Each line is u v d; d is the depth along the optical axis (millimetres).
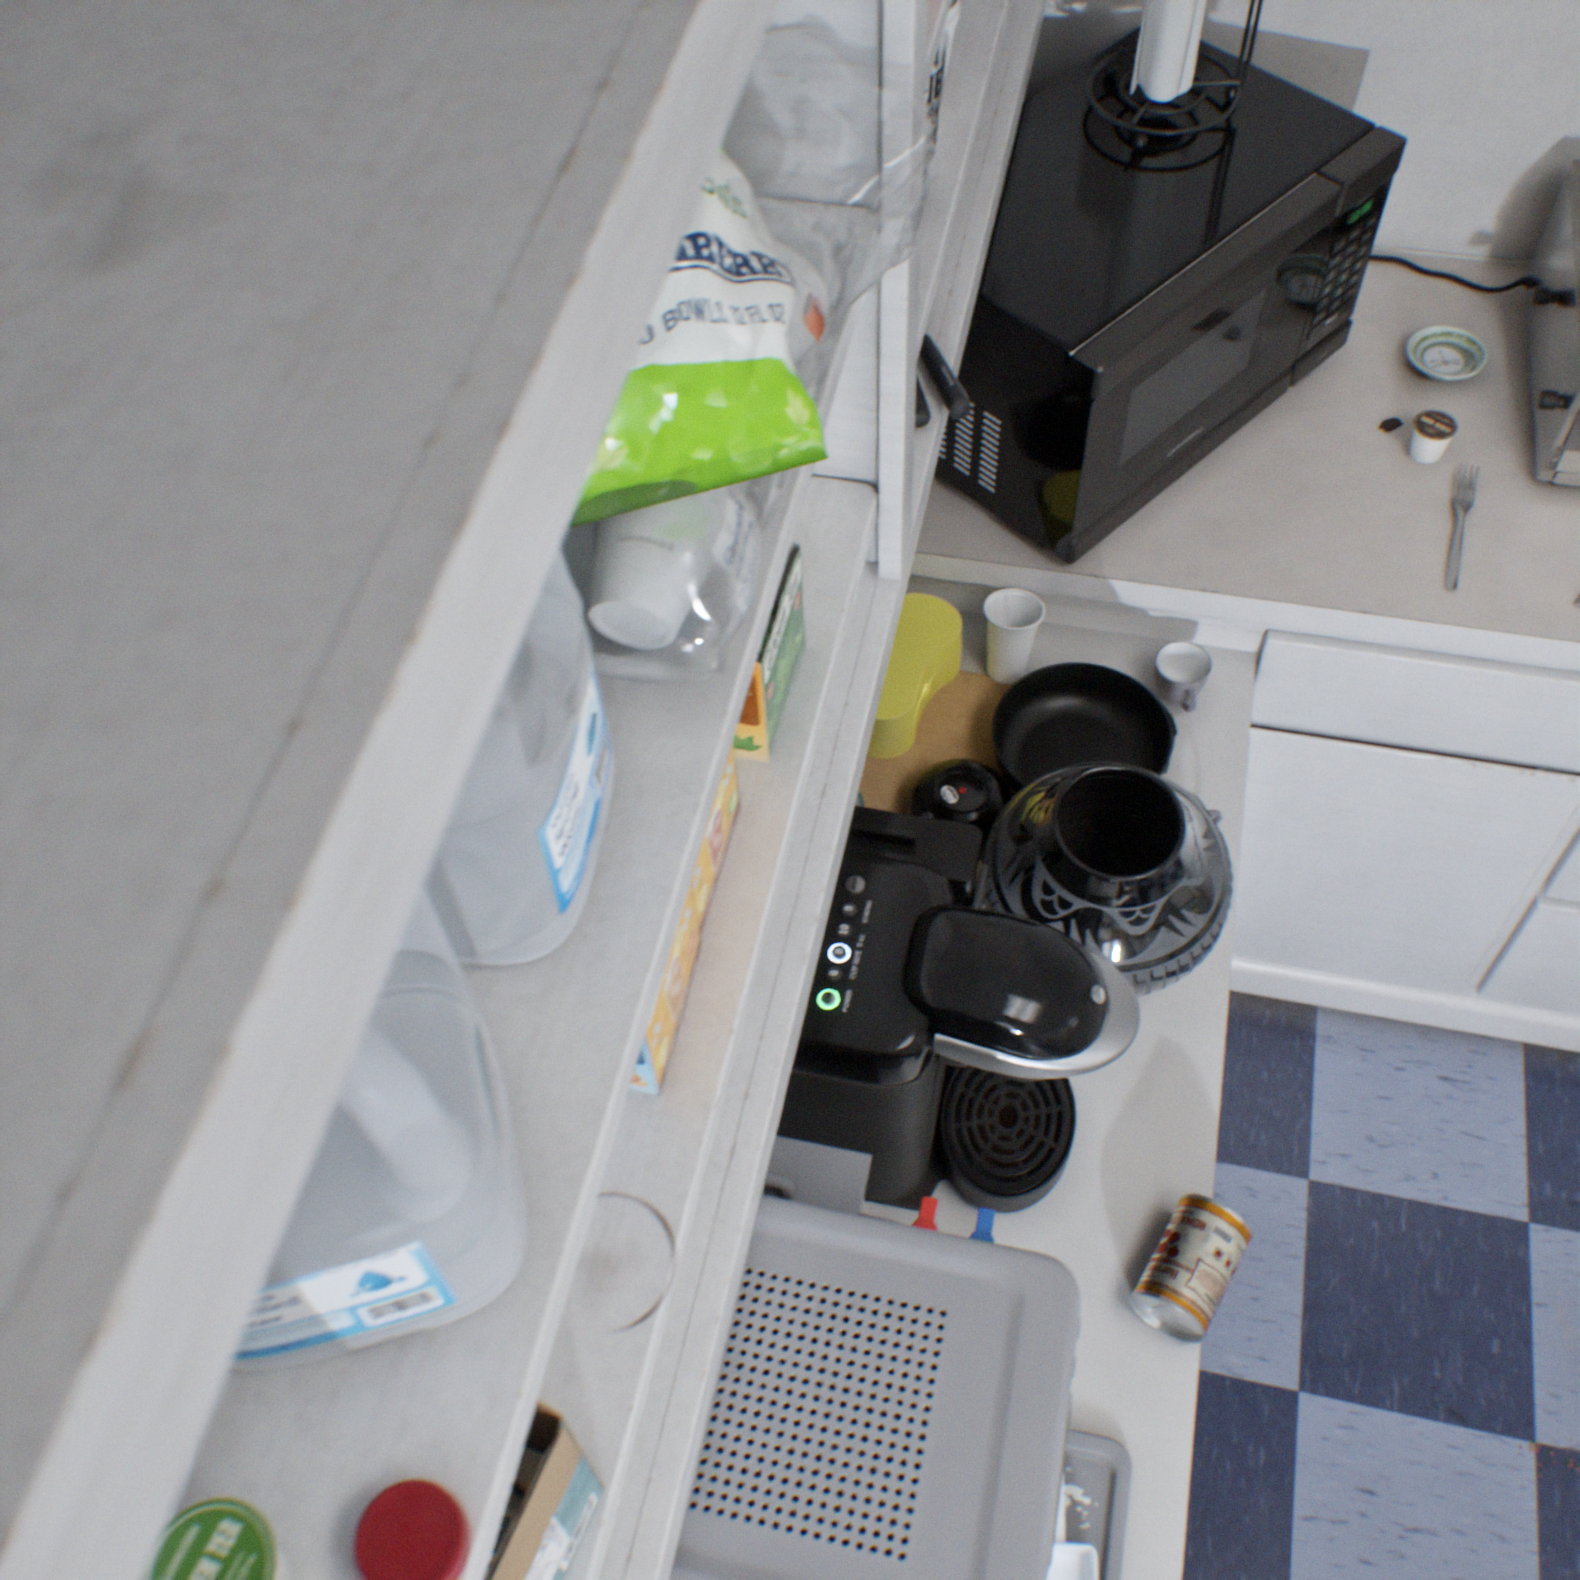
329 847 362
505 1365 693
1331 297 1941
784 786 1170
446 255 474
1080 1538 1421
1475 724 1952
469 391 440
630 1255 982
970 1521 1035
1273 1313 2296
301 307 464
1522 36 1920
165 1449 331
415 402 439
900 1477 1059
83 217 494
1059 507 1818
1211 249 1737
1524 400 2005
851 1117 1445
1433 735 1985
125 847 362
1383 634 1850
